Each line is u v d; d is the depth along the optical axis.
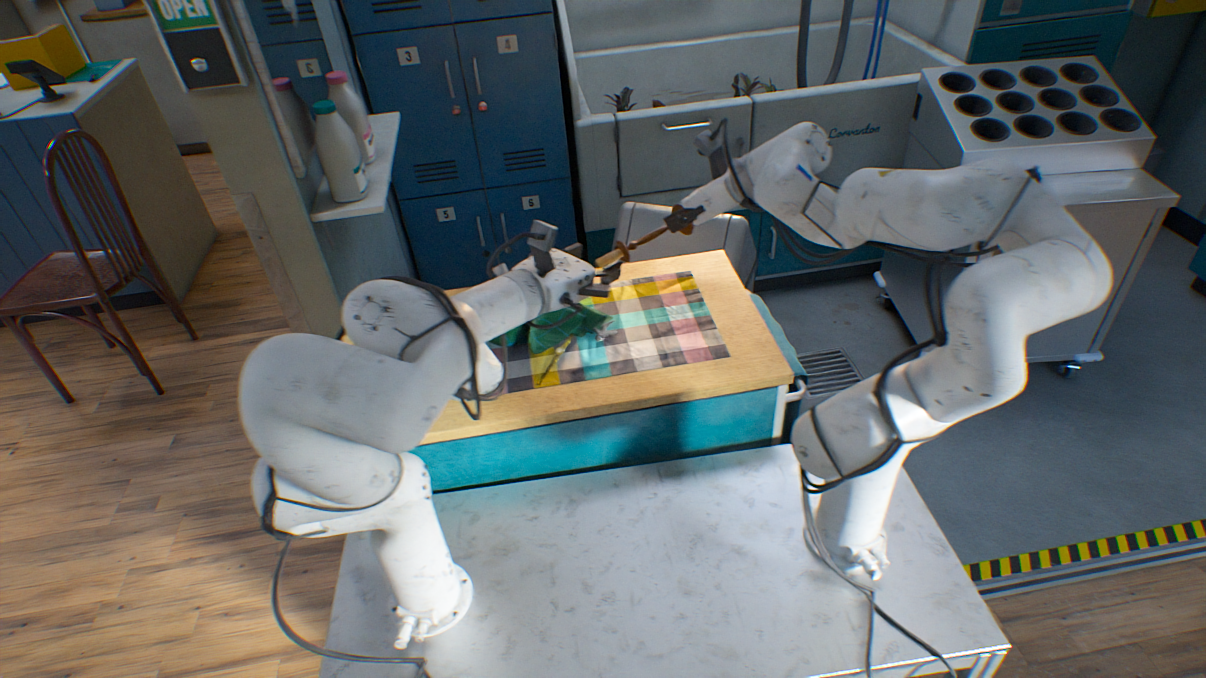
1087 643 1.731
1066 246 0.691
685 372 1.264
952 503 2.076
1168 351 2.517
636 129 2.365
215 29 1.188
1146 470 2.121
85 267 2.346
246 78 1.253
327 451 0.680
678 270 1.522
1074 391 2.396
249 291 3.244
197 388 2.726
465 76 2.199
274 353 0.630
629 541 1.143
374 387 0.619
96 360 2.911
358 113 1.564
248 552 2.111
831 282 2.986
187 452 2.458
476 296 0.931
